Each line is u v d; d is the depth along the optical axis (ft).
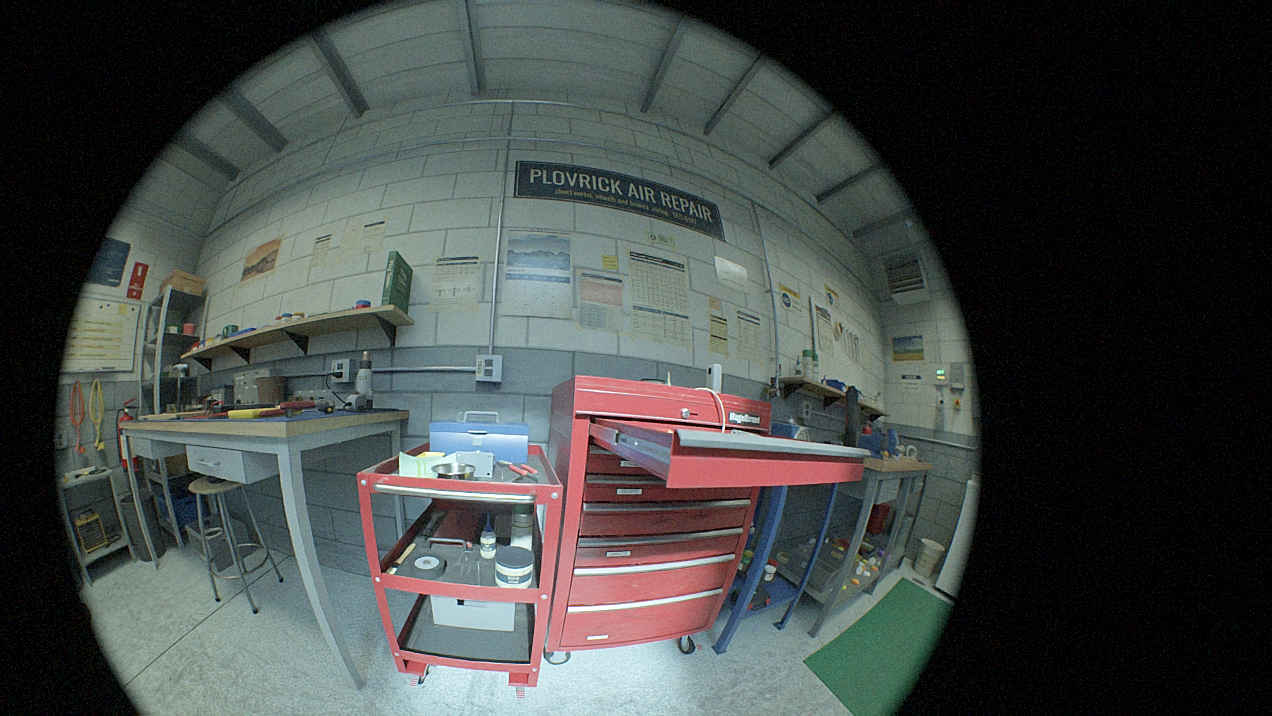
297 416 1.839
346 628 2.858
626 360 3.592
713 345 3.518
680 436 0.865
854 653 1.231
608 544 2.229
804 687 1.319
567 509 2.221
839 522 4.094
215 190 2.305
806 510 3.996
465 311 3.495
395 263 2.780
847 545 3.142
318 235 3.195
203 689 0.902
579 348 3.574
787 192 2.755
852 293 3.092
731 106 1.614
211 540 2.808
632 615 2.424
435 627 2.573
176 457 3.021
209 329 3.382
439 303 3.468
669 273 3.352
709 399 2.071
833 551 3.150
